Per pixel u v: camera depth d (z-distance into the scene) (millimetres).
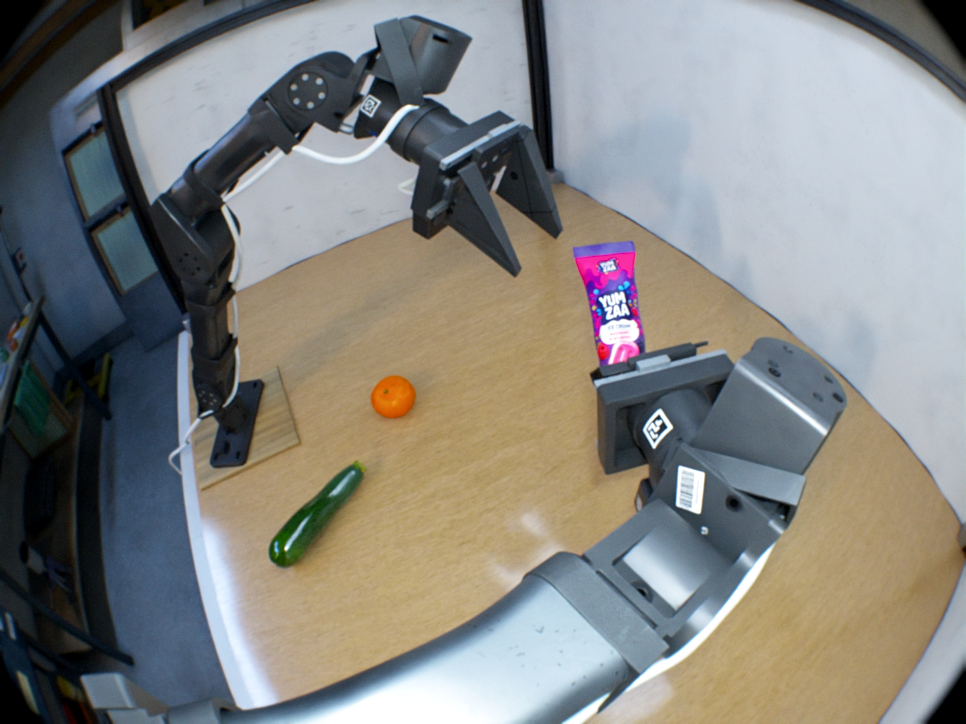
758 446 178
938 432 445
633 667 123
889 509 465
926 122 269
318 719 94
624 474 611
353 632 487
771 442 172
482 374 770
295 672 443
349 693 105
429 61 314
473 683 116
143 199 740
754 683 365
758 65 536
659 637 131
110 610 1182
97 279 2152
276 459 685
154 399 2057
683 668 408
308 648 469
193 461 692
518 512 591
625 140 957
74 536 1177
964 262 310
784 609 424
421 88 332
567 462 637
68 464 1453
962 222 284
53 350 2117
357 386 780
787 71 488
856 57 334
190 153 781
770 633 407
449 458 662
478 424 700
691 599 146
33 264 1705
